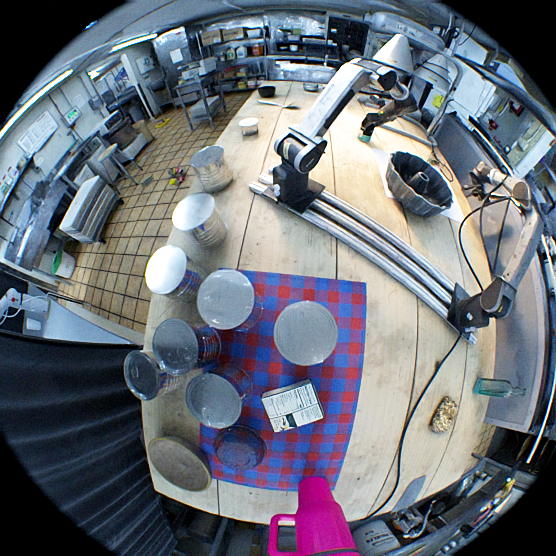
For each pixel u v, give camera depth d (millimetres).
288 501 248
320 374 359
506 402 237
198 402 248
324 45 1187
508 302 213
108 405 265
